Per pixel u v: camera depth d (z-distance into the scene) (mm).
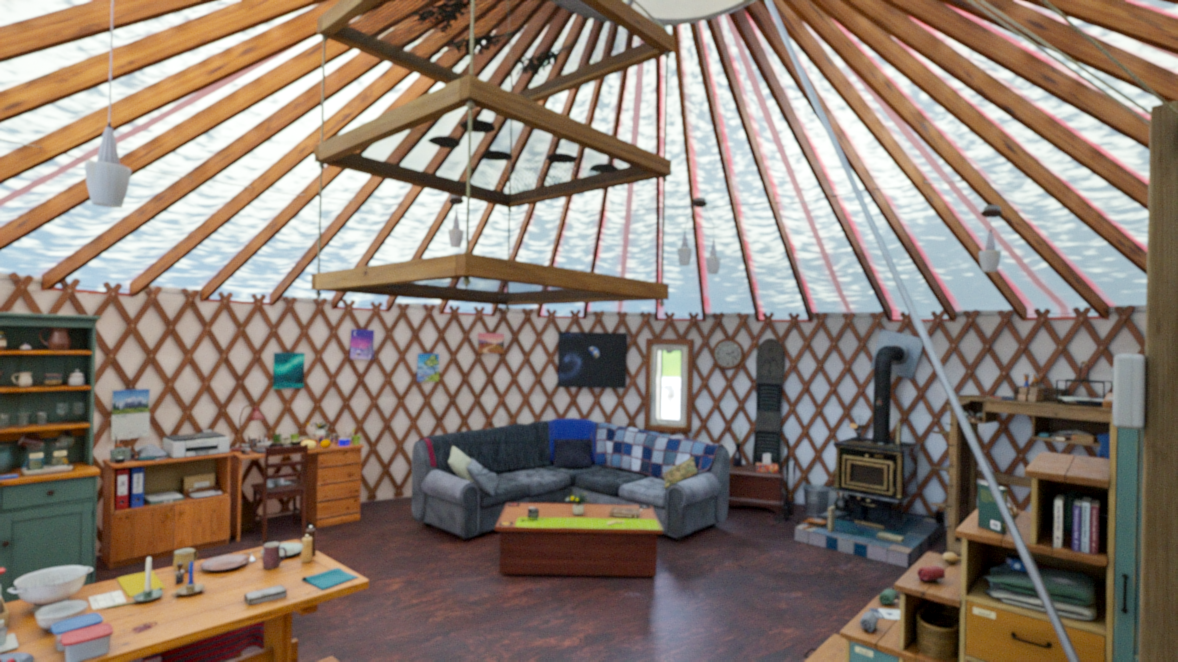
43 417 4266
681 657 3579
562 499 6442
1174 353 939
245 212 4671
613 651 3632
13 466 4155
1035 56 3172
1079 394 5420
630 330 7708
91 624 2132
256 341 6067
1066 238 4534
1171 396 940
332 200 4862
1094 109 3221
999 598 2415
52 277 4570
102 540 4903
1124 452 2123
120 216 4236
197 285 5588
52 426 4152
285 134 3966
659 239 5918
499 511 5798
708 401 7583
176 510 5018
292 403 6327
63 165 3503
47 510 3987
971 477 5820
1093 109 3220
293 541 3252
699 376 7586
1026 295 5548
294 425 6345
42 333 4256
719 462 6046
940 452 6322
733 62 4010
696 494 5704
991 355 5975
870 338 6798
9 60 2537
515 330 7579
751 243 5968
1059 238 4573
